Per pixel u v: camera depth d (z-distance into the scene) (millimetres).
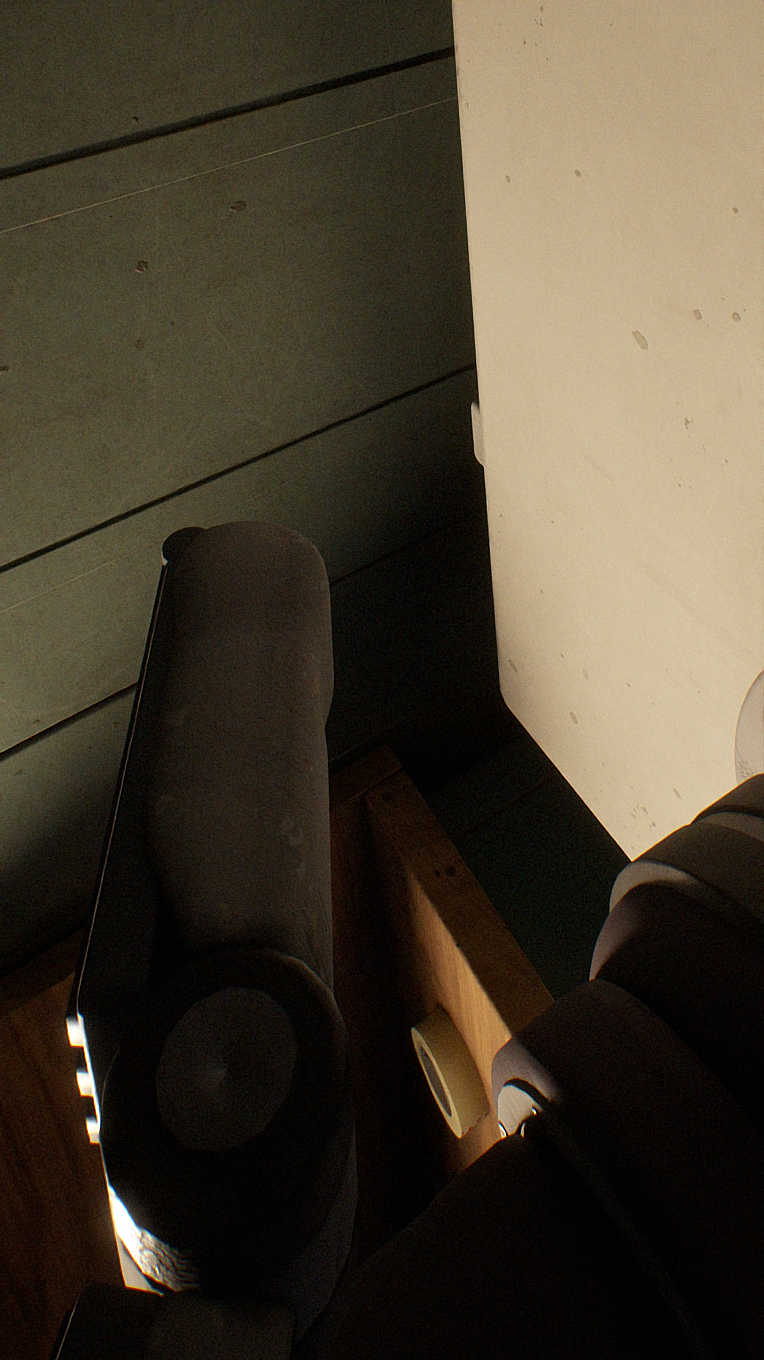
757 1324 174
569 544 466
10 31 430
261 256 530
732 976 209
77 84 451
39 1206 671
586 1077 206
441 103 551
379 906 743
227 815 66
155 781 69
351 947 744
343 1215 56
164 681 76
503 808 687
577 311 400
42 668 558
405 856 649
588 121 356
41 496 519
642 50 322
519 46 377
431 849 651
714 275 327
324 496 614
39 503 519
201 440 554
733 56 292
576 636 490
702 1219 183
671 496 386
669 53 313
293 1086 54
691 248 332
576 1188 208
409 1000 755
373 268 569
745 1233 181
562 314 410
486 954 601
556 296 409
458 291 607
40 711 568
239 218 515
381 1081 827
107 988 59
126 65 459
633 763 482
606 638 465
